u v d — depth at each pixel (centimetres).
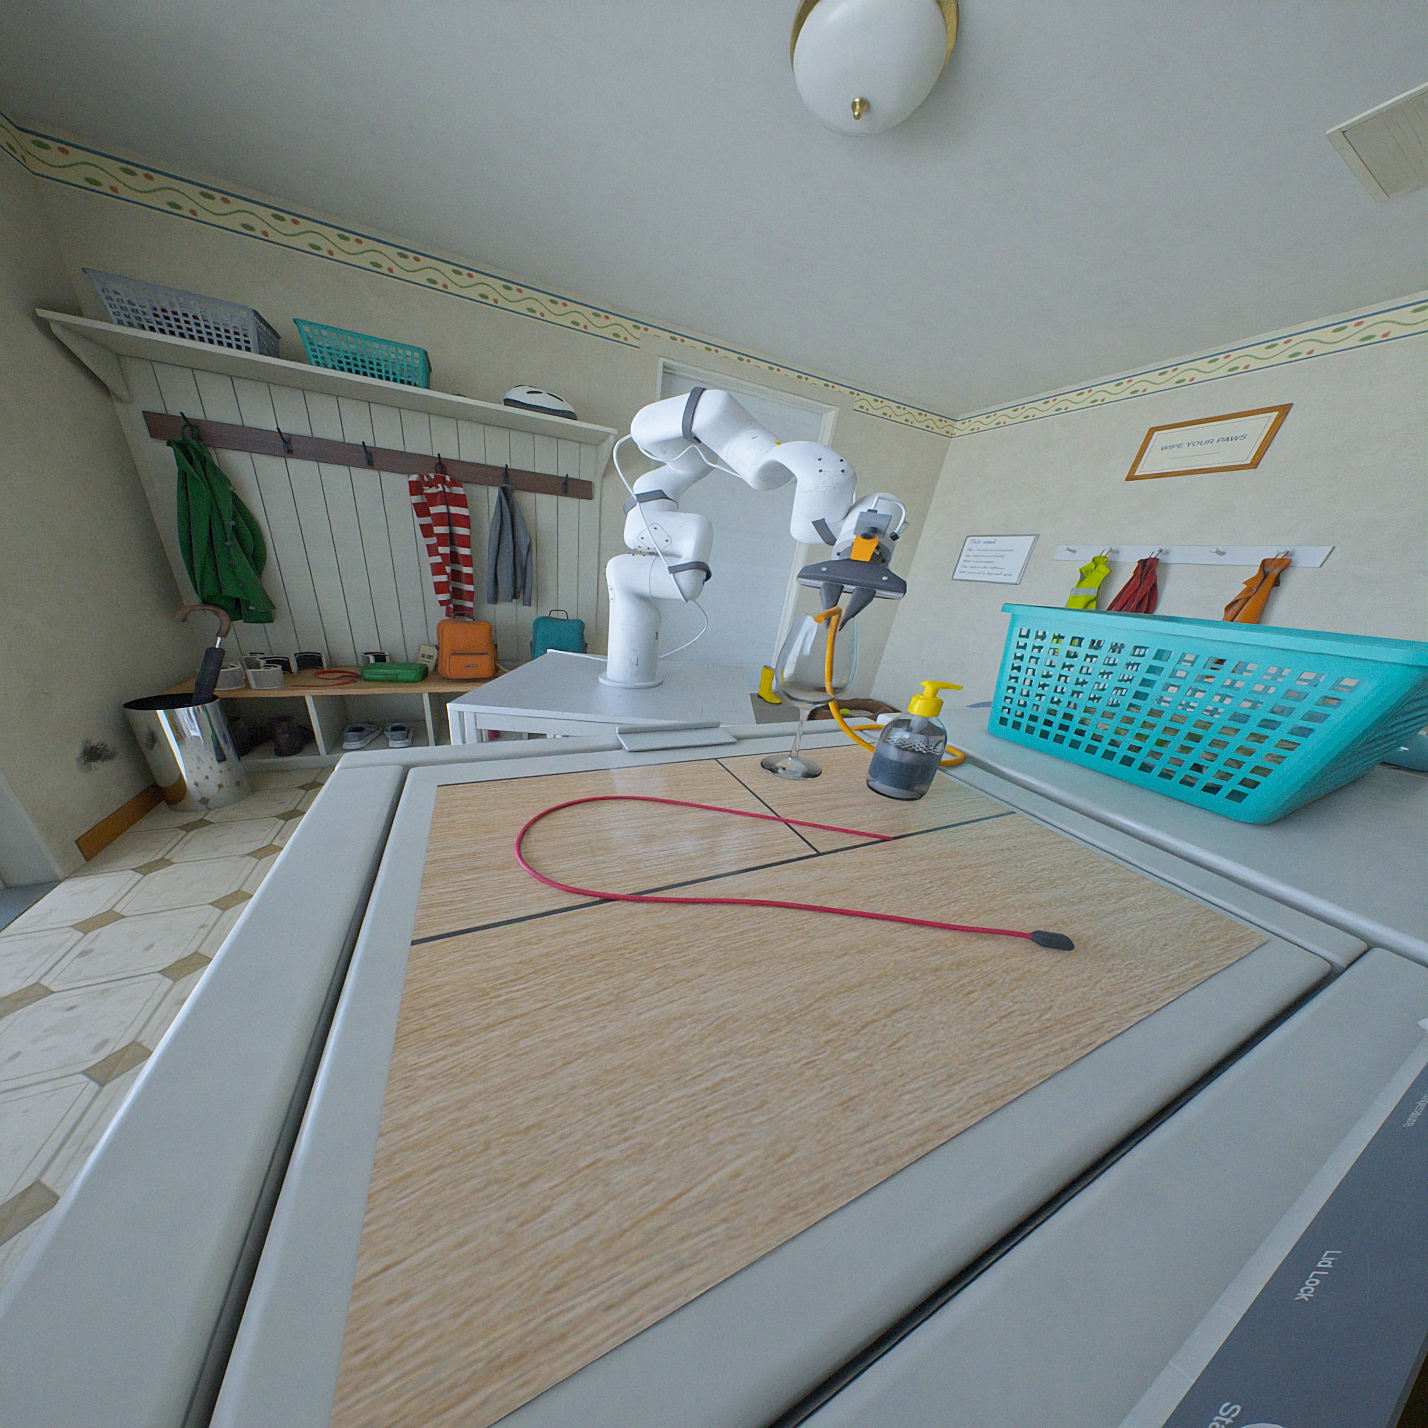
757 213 134.8
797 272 159.6
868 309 177.5
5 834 113.2
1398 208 114.2
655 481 83.0
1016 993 26.7
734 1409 12.7
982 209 126.0
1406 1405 10.1
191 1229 15.1
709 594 275.8
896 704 333.9
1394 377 146.3
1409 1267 13.4
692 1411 12.6
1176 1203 18.0
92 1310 13.4
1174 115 97.4
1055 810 50.4
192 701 152.9
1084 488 222.6
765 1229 16.2
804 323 191.6
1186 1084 22.9
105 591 143.0
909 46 83.8
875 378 237.5
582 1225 15.9
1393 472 147.6
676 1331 13.9
